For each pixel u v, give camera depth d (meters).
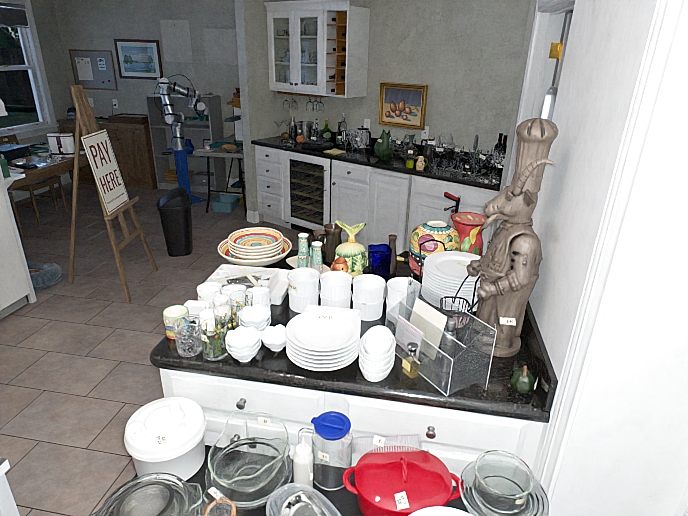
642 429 1.152
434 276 1.716
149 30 6.001
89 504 2.026
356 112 4.752
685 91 0.859
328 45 4.362
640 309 1.034
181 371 1.487
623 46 1.040
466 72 3.967
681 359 1.063
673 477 1.190
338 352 1.355
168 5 5.841
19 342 3.098
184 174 5.827
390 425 1.434
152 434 1.365
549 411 1.301
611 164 1.043
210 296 1.718
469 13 3.808
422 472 1.308
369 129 4.715
